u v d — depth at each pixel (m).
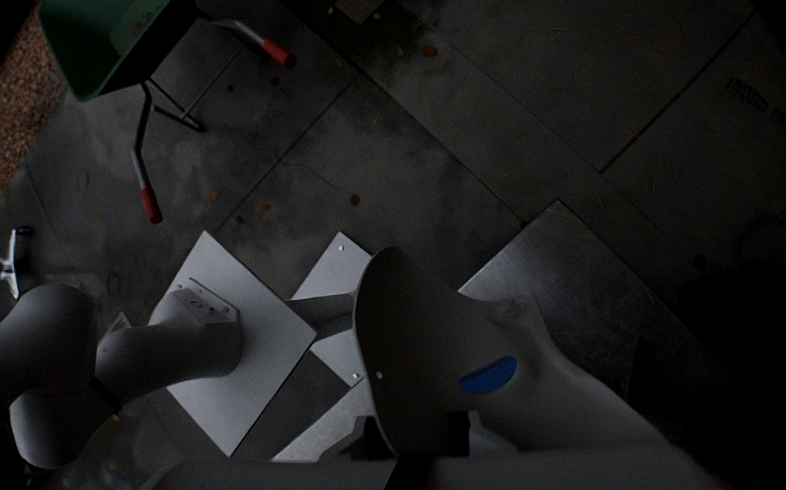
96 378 0.470
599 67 1.302
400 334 0.236
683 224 1.205
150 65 1.349
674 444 0.452
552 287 0.505
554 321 0.502
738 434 0.430
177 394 0.788
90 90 1.238
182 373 0.625
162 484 0.124
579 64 1.321
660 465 0.119
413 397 0.201
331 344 1.487
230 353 0.726
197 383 0.776
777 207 1.121
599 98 1.297
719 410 0.440
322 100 1.577
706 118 1.199
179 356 0.612
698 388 0.449
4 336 0.369
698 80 1.210
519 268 0.518
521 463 0.130
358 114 1.530
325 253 1.517
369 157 1.507
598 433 0.198
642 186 1.246
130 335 0.558
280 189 1.602
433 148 1.442
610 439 0.192
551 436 0.207
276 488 0.125
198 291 0.776
